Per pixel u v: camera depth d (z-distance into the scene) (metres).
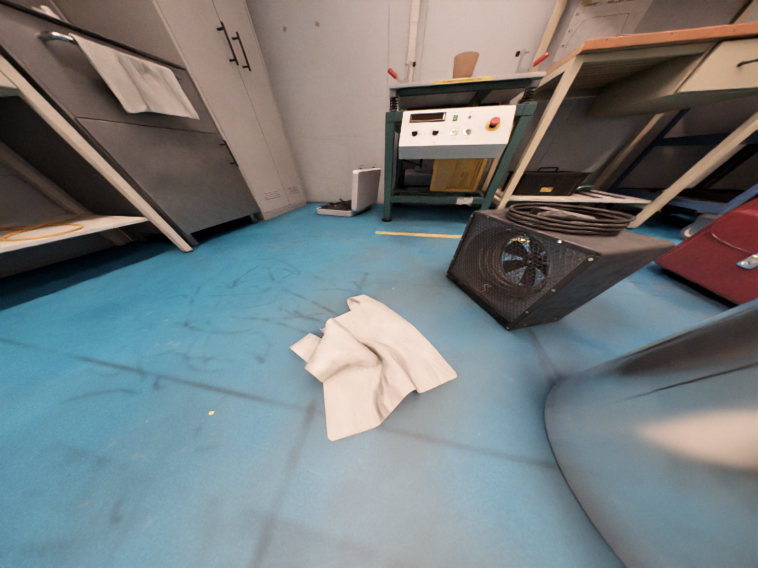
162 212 0.790
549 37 0.921
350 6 0.993
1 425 0.306
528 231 0.357
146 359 0.405
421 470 0.255
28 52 0.484
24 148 0.669
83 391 0.350
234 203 1.075
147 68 0.643
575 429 0.243
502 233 0.459
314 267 0.746
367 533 0.213
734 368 0.140
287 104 1.354
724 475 0.129
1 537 0.214
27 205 0.731
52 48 0.513
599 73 0.834
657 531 0.161
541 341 0.432
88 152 0.577
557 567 0.194
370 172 1.288
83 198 0.811
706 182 1.204
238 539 0.210
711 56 0.624
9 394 0.347
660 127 1.115
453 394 0.337
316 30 1.074
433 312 0.518
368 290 0.610
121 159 0.650
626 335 0.444
